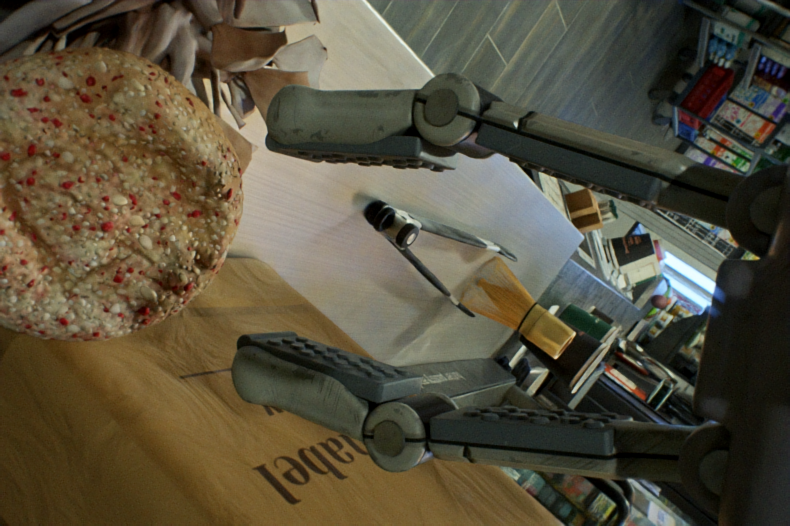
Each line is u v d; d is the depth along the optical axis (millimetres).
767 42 3122
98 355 193
